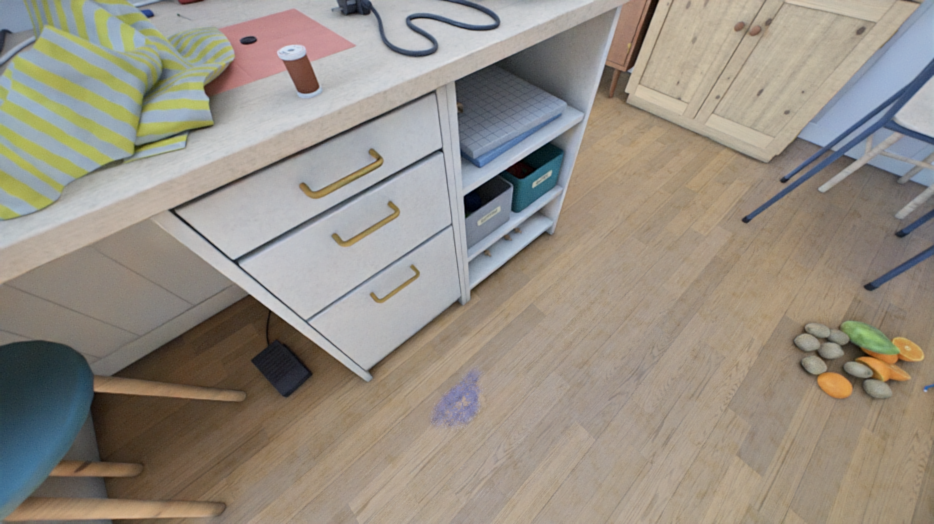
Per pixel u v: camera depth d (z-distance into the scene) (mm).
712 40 1275
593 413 847
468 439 818
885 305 1011
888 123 829
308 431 835
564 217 1248
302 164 379
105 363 895
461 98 765
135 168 294
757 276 1080
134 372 931
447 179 583
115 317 844
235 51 432
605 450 799
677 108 1504
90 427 841
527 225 1130
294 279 481
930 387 871
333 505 746
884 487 748
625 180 1363
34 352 497
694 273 1091
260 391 894
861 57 1027
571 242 1177
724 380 890
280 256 439
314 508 743
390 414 854
